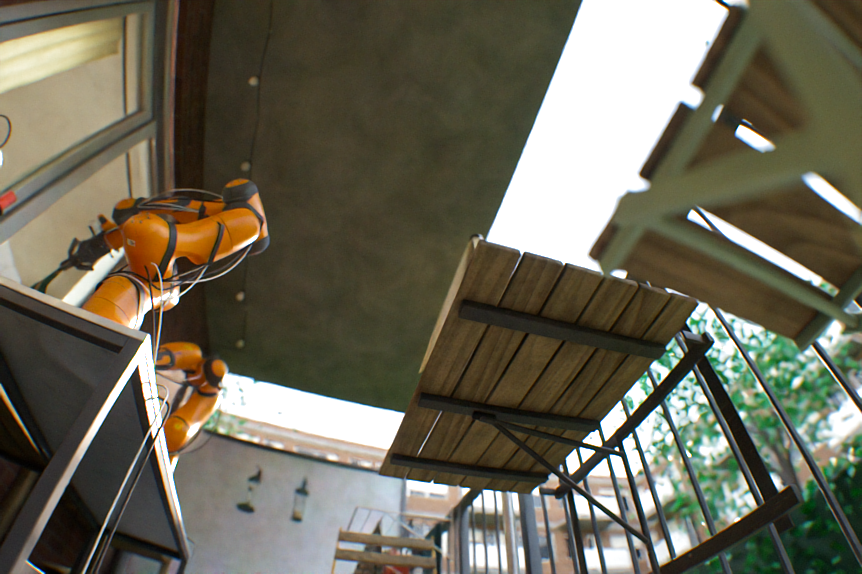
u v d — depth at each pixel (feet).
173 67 6.246
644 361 2.554
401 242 9.357
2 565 0.903
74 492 3.177
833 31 0.627
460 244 9.342
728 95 0.728
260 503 9.071
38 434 2.512
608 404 2.816
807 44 0.372
